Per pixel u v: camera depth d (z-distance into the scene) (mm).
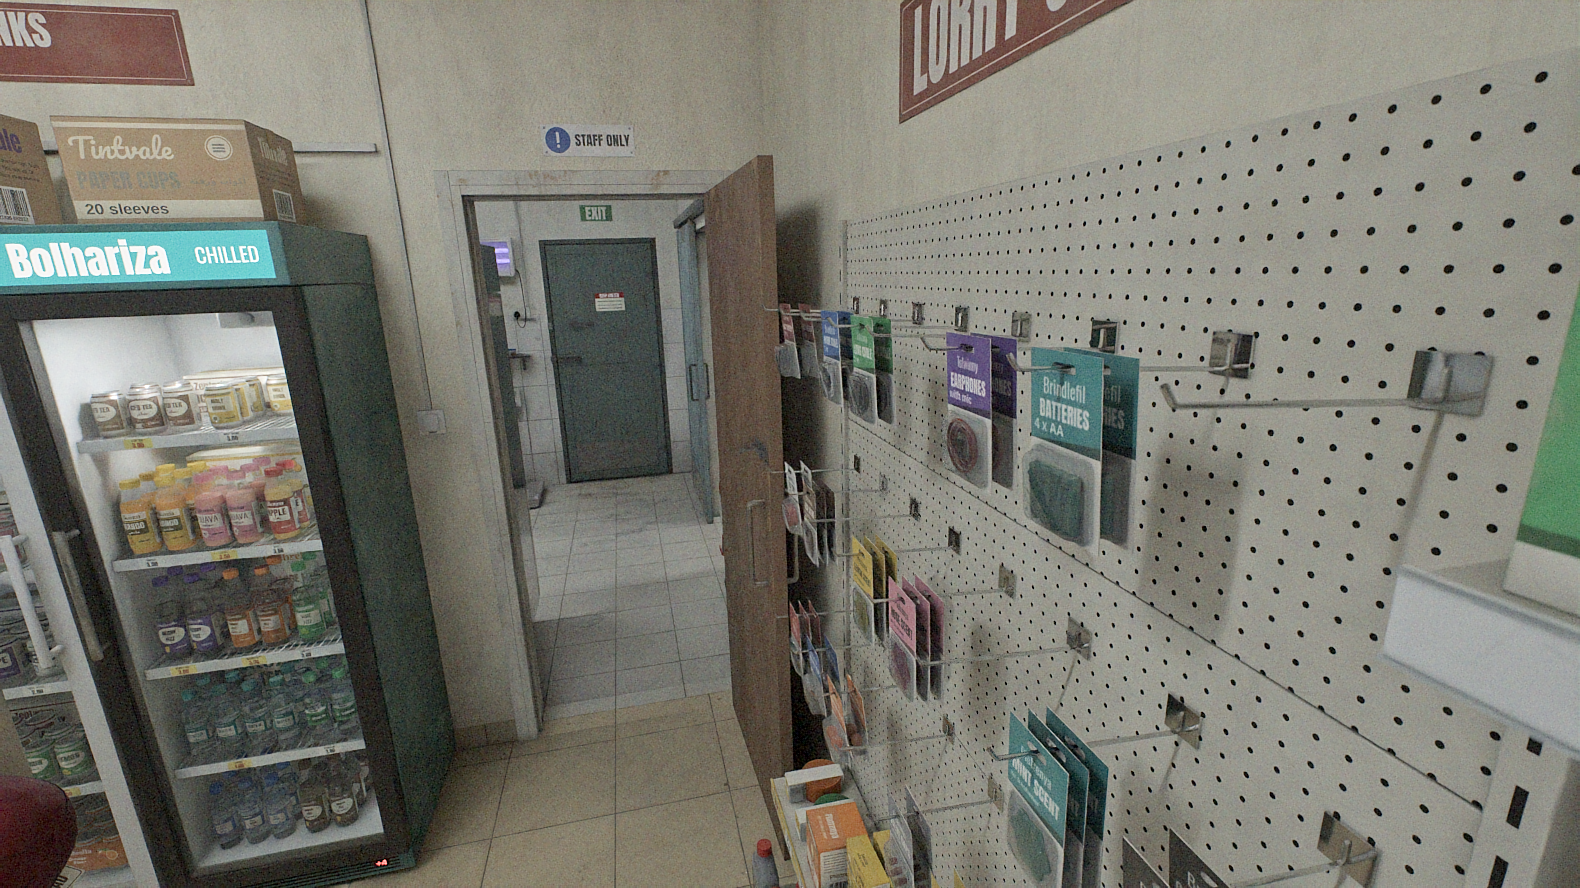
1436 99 415
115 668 1772
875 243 1327
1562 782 378
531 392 5880
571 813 2367
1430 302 428
